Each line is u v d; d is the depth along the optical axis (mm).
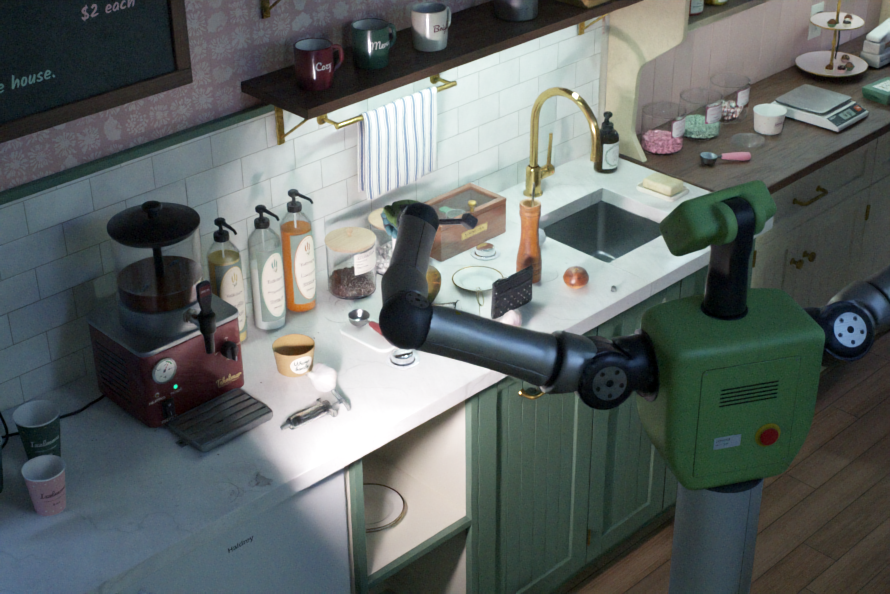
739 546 2535
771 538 3952
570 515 3576
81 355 3023
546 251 3514
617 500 3716
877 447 4318
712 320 2391
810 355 2375
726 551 2532
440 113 3543
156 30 2865
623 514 3766
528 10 3389
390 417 2893
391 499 3290
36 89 2721
